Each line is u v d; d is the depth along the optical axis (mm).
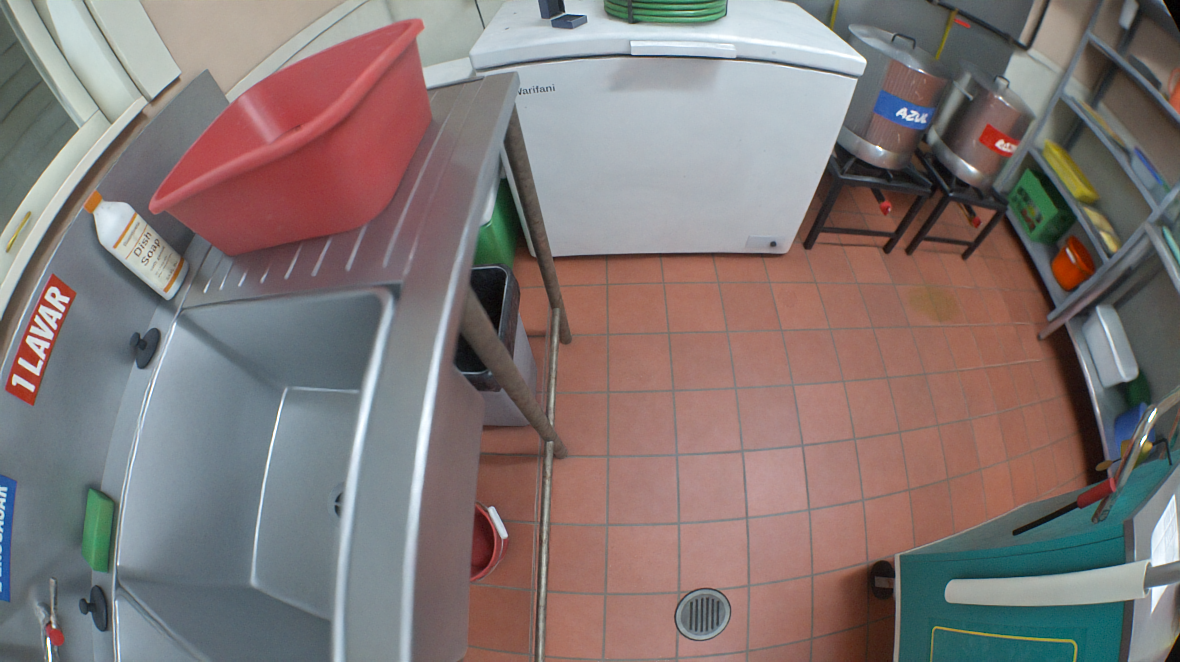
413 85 419
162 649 219
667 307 1341
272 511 514
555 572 973
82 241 254
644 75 807
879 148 975
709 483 1047
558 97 874
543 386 1252
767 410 1126
